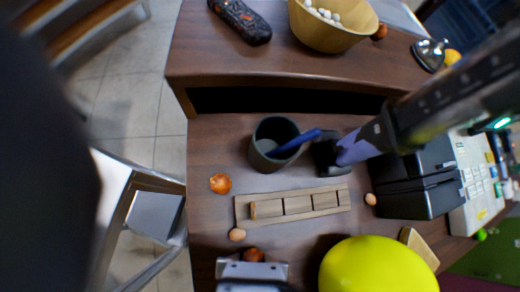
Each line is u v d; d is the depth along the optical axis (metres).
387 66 0.264
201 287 0.227
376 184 0.338
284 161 0.213
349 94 0.395
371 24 0.208
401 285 0.135
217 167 0.288
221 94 0.329
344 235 0.294
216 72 0.194
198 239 0.249
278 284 0.135
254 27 0.197
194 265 0.236
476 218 0.303
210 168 0.286
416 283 0.132
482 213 0.313
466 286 0.771
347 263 0.190
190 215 0.258
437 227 0.341
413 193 0.241
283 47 0.224
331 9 0.248
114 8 1.129
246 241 0.263
